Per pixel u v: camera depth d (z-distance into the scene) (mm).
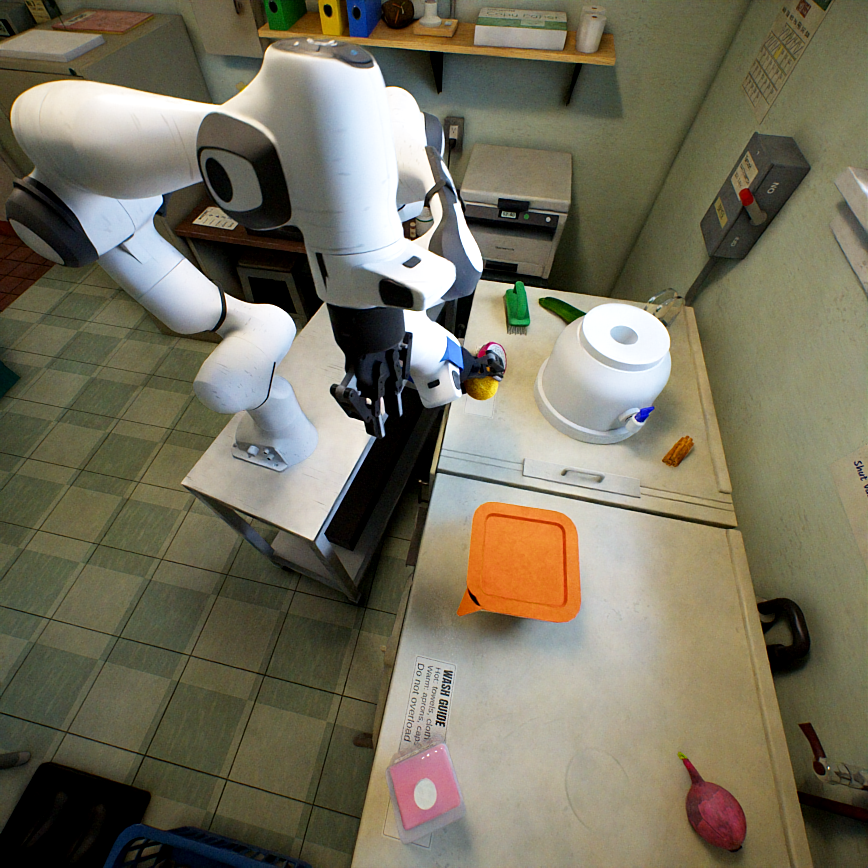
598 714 695
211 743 1441
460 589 803
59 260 554
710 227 1165
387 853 602
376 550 1812
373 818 623
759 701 704
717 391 1145
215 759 1418
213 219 1886
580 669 731
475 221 1791
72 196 513
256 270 2123
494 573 726
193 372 2359
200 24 1655
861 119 825
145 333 2525
